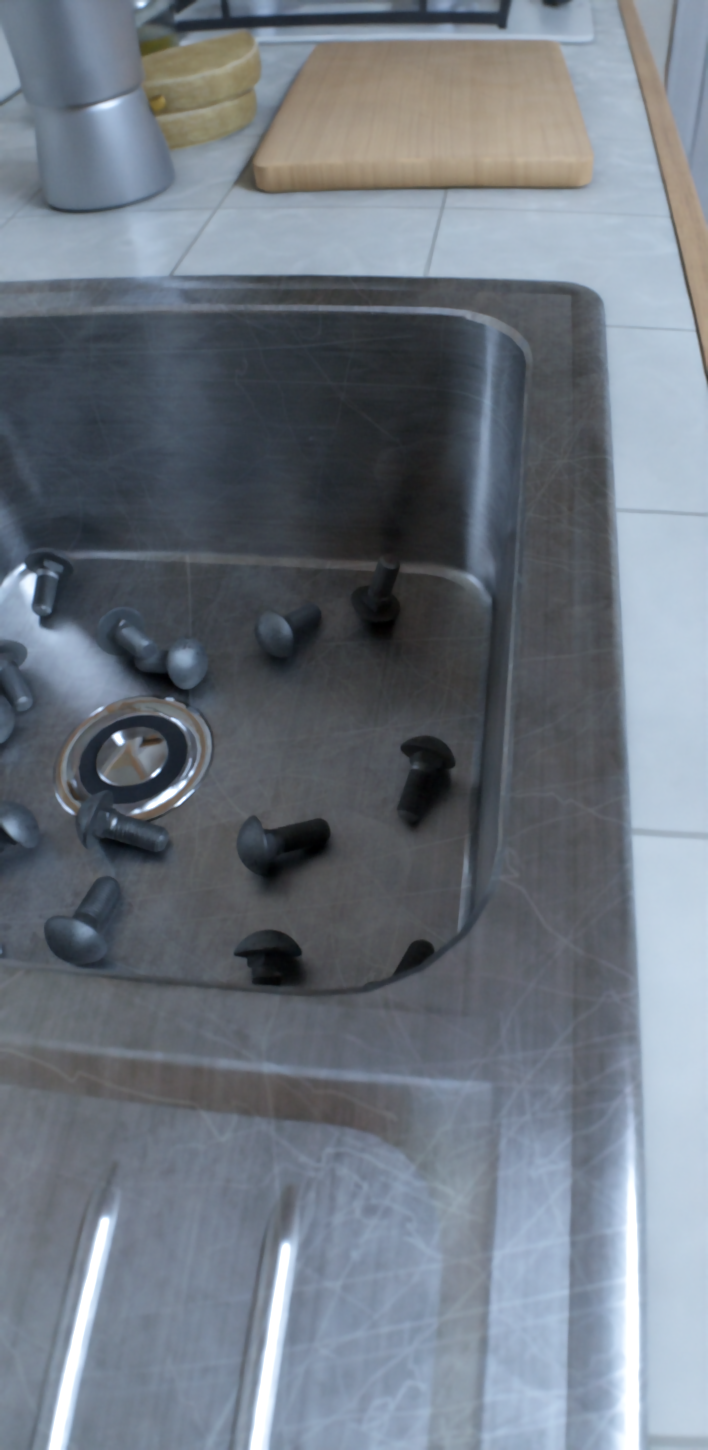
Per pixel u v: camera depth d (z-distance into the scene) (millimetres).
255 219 524
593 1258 183
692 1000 223
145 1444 165
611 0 943
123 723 492
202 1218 194
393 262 481
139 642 491
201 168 586
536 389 394
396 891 427
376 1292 185
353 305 445
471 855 437
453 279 459
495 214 523
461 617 543
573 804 257
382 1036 215
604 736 270
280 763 475
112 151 519
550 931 232
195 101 592
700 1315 178
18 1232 191
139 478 534
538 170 539
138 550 578
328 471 521
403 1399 172
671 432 377
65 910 421
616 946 228
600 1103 203
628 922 233
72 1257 188
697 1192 194
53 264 494
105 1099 211
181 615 545
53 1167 200
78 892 427
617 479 356
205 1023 217
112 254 499
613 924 232
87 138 509
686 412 386
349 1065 211
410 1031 216
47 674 516
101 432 510
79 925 385
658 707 282
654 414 385
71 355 472
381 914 420
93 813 421
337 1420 169
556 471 356
